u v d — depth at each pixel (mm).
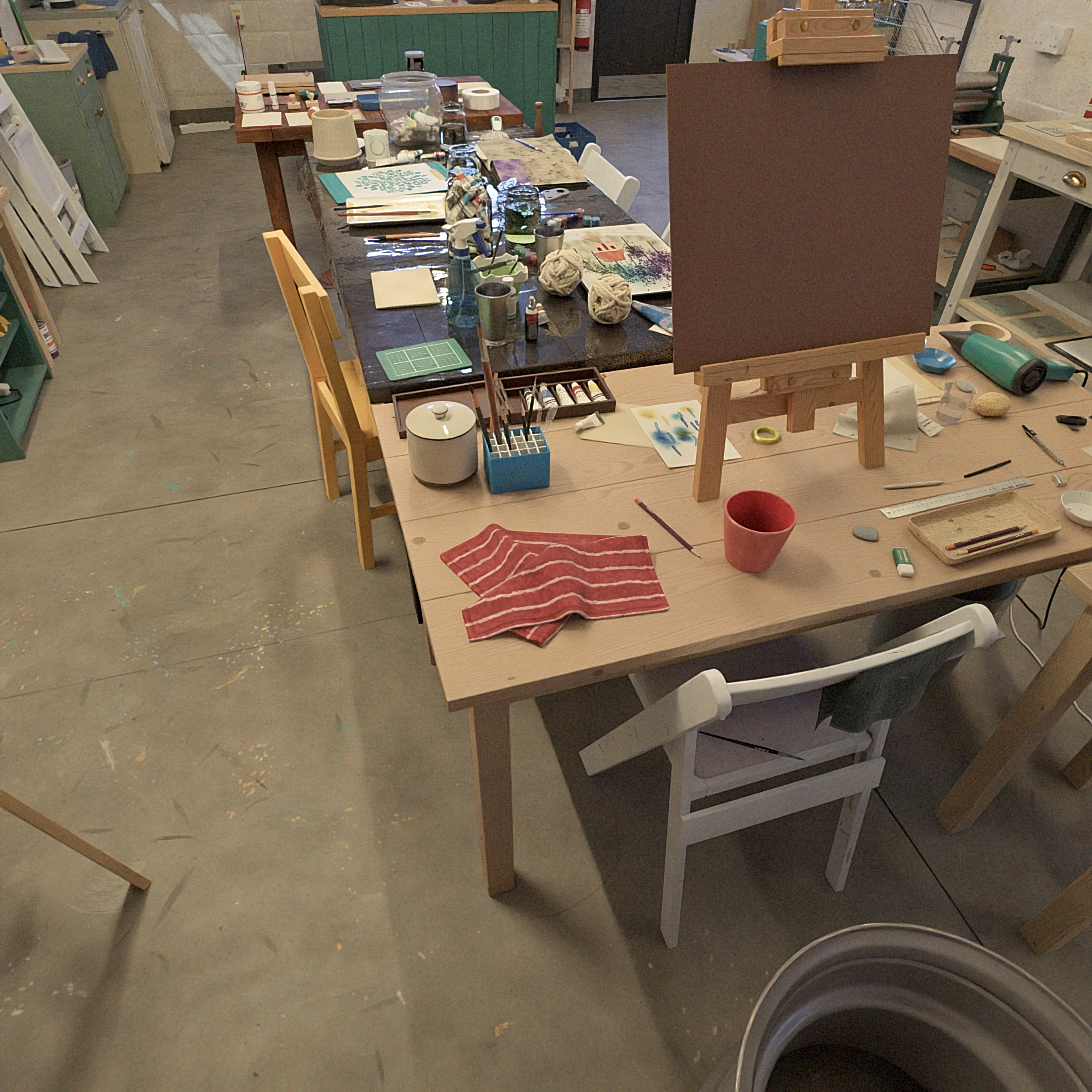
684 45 6567
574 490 1320
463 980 1405
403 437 1426
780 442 1441
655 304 1826
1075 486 1354
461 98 3266
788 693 1082
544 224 2220
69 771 1710
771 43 1032
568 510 1279
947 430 1483
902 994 1118
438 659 1036
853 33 1047
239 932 1460
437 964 1425
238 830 1615
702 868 1571
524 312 1781
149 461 2593
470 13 4371
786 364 1193
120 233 4166
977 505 1291
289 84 3252
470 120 3053
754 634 1097
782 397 1275
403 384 1529
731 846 1607
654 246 2059
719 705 952
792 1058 1319
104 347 3191
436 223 2212
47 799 1658
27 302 2976
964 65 3739
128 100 4694
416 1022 1352
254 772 1718
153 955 1426
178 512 2394
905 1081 1295
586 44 6188
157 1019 1346
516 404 1517
